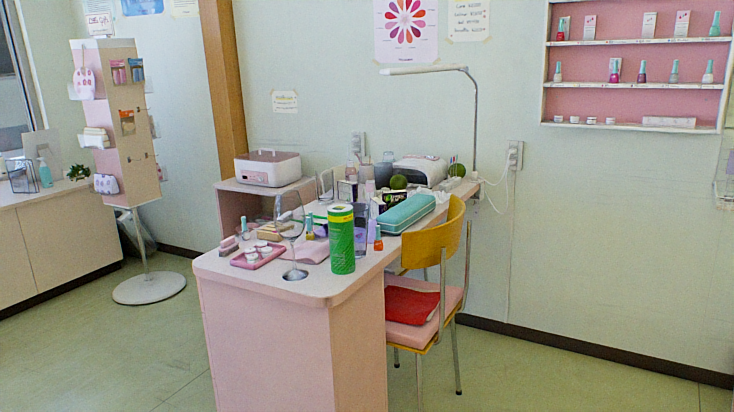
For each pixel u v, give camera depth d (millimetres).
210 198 3104
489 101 2098
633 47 1787
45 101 3171
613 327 2117
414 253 1493
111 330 2545
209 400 2017
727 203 1729
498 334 2382
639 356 2091
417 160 2145
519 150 2073
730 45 1602
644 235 1955
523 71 1999
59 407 2011
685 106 1762
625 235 1989
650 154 1865
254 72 2656
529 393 1985
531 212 2147
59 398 2063
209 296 1482
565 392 1983
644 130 1774
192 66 2861
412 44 2187
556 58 1919
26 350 2403
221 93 2664
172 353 2335
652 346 2061
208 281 1465
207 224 3188
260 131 2753
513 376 2087
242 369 1506
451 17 2073
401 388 2042
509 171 2142
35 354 2369
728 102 1696
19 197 2704
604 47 1830
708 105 1728
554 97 1962
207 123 2932
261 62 2615
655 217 1918
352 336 1390
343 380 1377
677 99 1767
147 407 1992
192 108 2957
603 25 1812
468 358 2214
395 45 2227
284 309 1342
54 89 3208
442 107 2206
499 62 2034
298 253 1469
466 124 2175
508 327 2349
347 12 2297
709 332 1941
